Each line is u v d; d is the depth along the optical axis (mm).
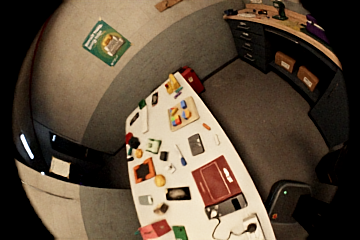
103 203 872
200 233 278
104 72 1022
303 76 511
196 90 1543
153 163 586
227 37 1155
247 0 512
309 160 448
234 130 1160
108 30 643
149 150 593
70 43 457
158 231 293
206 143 462
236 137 1114
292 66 601
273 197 492
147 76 1348
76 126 1357
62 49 425
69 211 365
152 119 755
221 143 423
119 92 1351
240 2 614
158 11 687
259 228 154
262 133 943
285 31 310
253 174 838
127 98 1489
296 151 608
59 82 681
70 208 406
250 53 1050
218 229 255
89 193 795
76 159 2044
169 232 339
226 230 237
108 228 630
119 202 1094
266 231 141
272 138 850
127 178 1892
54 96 734
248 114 1121
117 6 452
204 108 542
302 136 599
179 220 356
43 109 662
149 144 581
